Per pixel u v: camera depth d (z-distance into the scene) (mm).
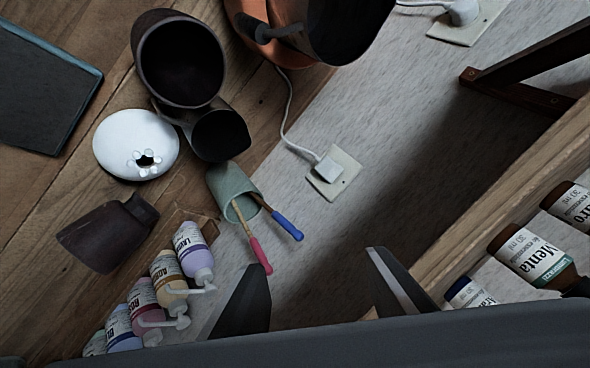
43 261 465
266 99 519
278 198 553
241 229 583
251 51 450
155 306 528
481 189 363
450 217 373
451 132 408
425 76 460
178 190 529
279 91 524
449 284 249
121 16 338
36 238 437
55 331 568
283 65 390
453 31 450
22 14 297
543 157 184
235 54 438
